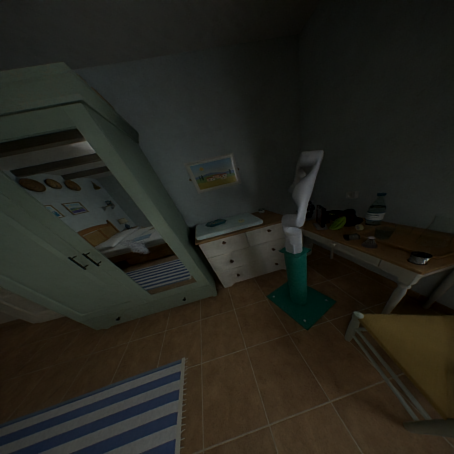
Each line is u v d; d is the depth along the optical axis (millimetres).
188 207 1416
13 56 707
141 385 863
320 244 1708
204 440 628
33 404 898
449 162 623
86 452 667
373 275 1211
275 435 600
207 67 944
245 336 999
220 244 1158
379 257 664
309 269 1481
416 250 638
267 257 1355
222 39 867
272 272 1567
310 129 1173
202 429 658
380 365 723
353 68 776
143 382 875
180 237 1033
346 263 1439
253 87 1044
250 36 889
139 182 751
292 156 1363
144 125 1030
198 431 655
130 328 1281
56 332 1437
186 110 1035
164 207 985
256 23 821
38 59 745
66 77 490
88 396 871
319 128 1098
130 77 899
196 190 1329
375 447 529
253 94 1065
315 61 928
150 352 1041
